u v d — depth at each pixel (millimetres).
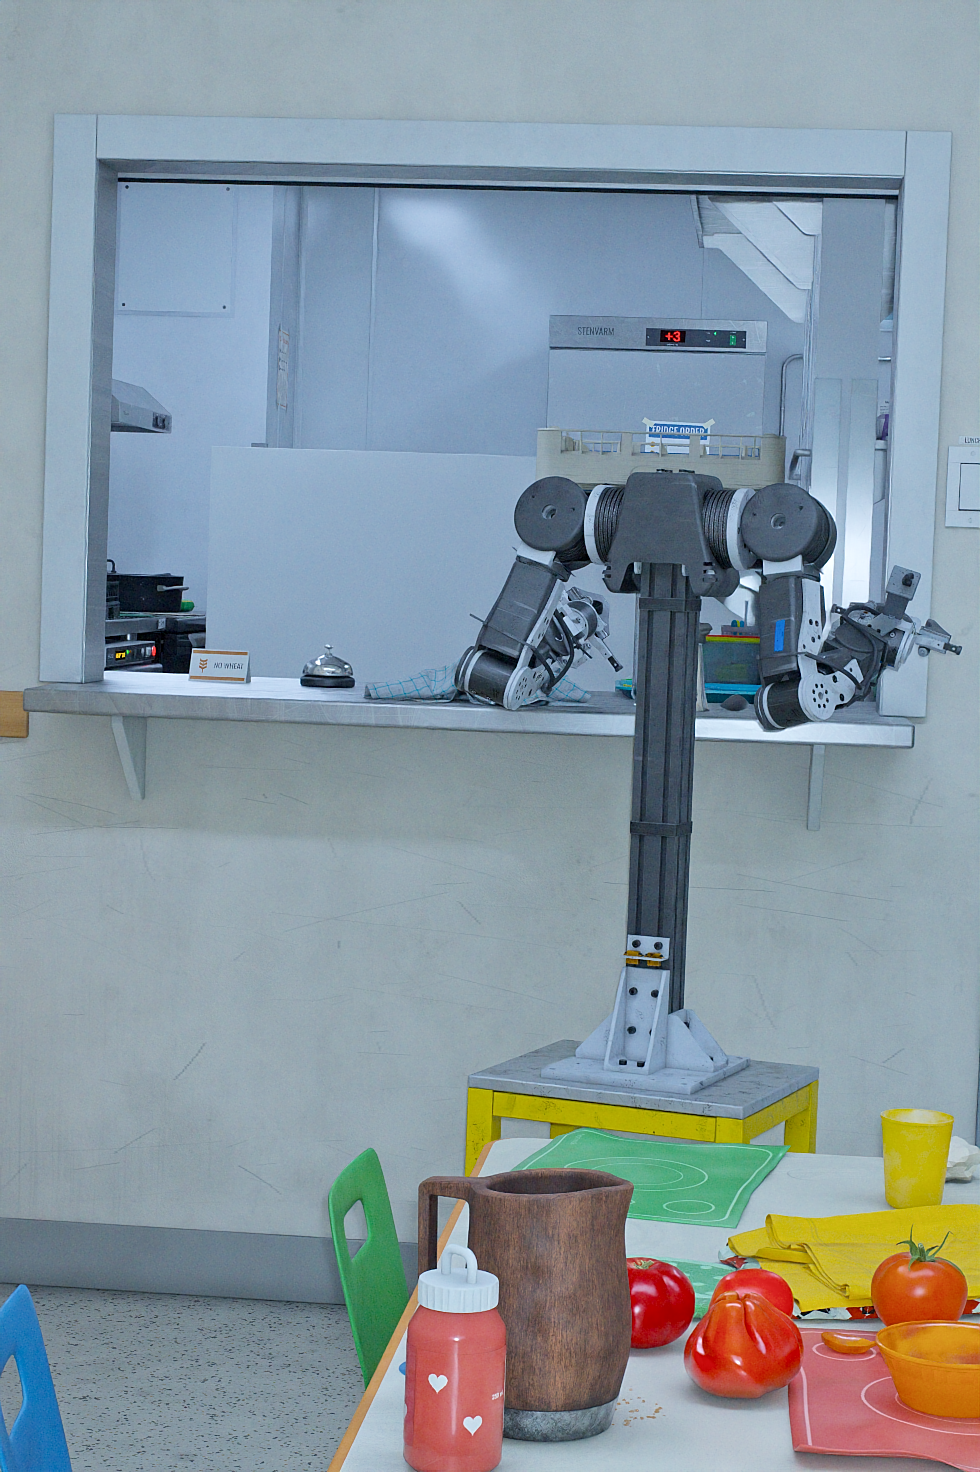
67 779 4176
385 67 4062
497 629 3569
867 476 5477
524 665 3577
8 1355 2179
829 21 3994
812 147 3993
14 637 4171
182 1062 4184
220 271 9757
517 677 3558
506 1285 1962
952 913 4053
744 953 4088
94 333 4132
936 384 3996
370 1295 2731
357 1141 4164
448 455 7957
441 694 4020
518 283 10254
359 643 8009
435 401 10312
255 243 9742
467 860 4121
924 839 4051
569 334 9488
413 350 10309
